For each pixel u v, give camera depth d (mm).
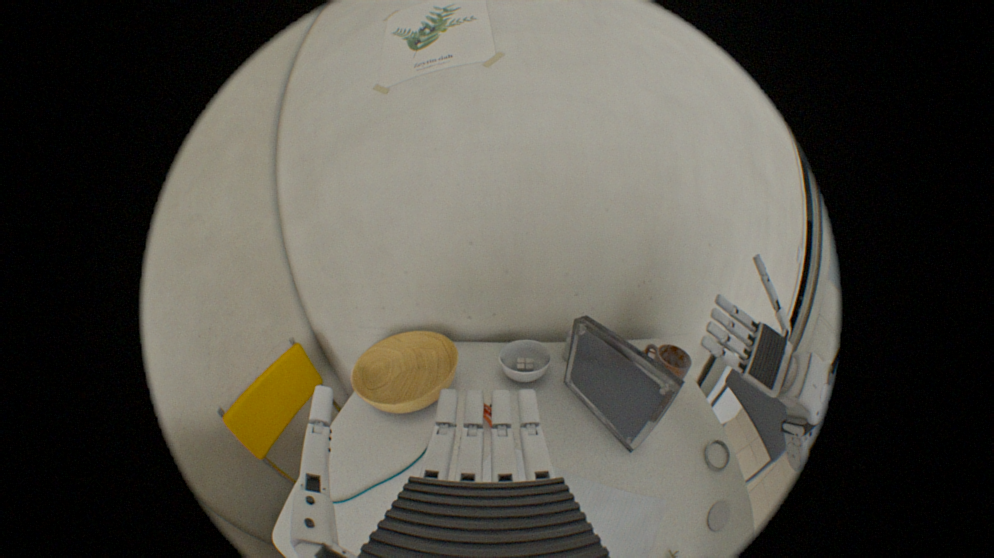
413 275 526
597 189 378
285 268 540
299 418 543
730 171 239
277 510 232
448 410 141
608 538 132
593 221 413
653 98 224
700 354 526
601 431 297
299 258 542
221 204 204
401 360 483
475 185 410
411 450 292
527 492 68
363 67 237
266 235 430
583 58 211
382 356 466
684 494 140
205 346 199
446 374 433
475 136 357
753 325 131
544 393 395
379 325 618
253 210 346
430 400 340
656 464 210
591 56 201
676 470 184
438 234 470
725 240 344
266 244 437
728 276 386
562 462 260
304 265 552
